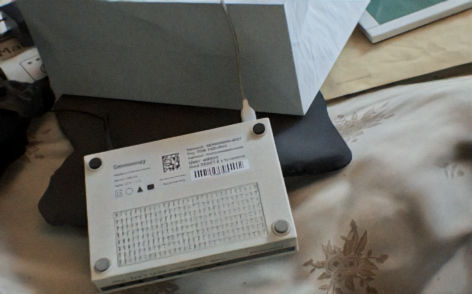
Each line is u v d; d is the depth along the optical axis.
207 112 0.778
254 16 0.683
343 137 0.757
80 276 0.678
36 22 0.814
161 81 0.788
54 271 0.684
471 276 0.696
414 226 0.644
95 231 0.629
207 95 0.772
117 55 0.795
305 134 0.718
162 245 0.614
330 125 0.726
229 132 0.669
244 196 0.631
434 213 0.653
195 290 0.651
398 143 0.679
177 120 0.782
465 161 0.685
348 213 0.649
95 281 0.605
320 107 0.751
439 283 0.661
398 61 0.843
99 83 0.833
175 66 0.767
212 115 0.770
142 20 0.746
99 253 0.617
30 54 0.981
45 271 0.684
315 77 0.760
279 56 0.699
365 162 0.676
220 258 0.612
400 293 0.642
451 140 0.677
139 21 0.749
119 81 0.816
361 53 0.872
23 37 0.981
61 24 0.800
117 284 0.617
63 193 0.716
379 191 0.650
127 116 0.810
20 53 0.985
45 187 0.781
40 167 0.806
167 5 0.719
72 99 0.868
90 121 0.810
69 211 0.694
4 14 0.992
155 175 0.652
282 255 0.657
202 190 0.639
